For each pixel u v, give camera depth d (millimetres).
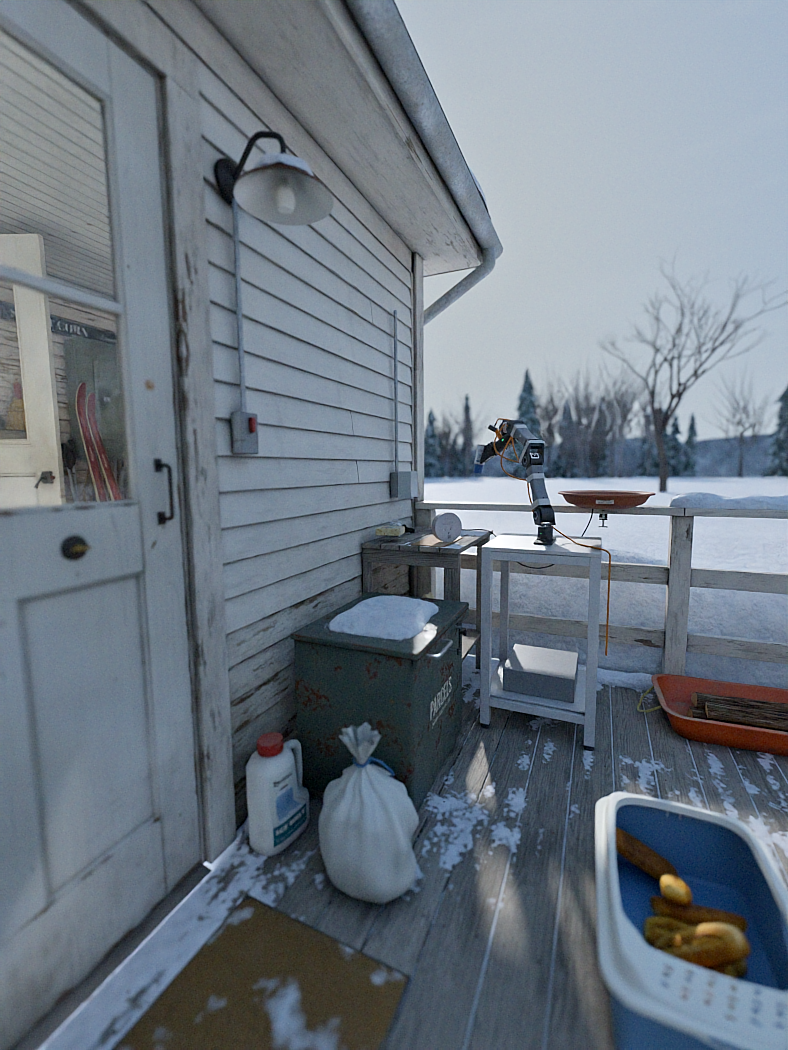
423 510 2689
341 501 1951
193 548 1217
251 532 1461
